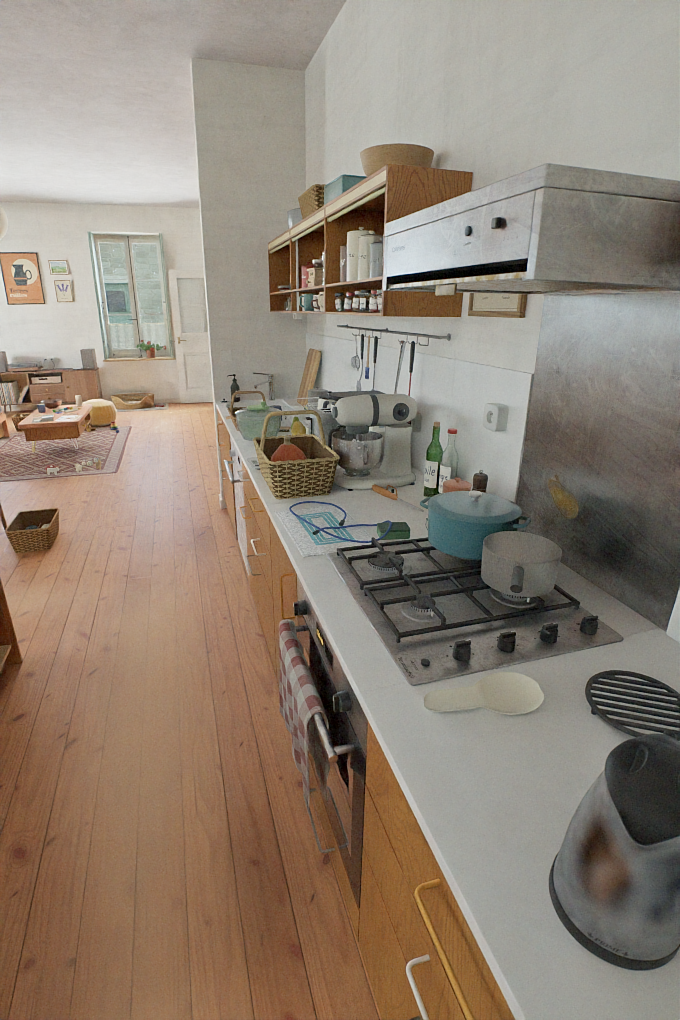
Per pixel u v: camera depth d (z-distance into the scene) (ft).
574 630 3.732
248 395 13.085
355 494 6.510
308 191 8.488
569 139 4.133
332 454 6.501
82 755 6.190
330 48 9.256
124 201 24.463
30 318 26.002
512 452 5.294
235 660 7.946
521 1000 1.699
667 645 3.593
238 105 10.811
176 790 5.760
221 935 4.379
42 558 11.101
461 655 3.381
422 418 7.192
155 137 15.243
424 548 4.699
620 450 3.987
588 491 4.360
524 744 2.769
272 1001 3.935
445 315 5.961
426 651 3.502
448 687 3.196
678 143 3.248
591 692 3.064
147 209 25.773
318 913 4.562
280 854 5.110
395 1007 3.203
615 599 4.176
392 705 3.048
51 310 26.147
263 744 6.404
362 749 3.359
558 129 4.234
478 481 5.462
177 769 6.030
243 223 11.664
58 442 20.662
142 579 10.287
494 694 3.100
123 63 10.463
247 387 13.007
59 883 4.756
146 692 7.252
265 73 10.734
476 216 2.841
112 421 22.612
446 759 2.677
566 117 4.132
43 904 4.572
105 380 28.062
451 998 2.312
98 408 22.962
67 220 24.965
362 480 6.658
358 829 3.648
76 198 23.590
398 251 3.843
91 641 8.348
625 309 3.795
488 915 1.961
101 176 19.712
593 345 4.134
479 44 5.097
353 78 8.368
